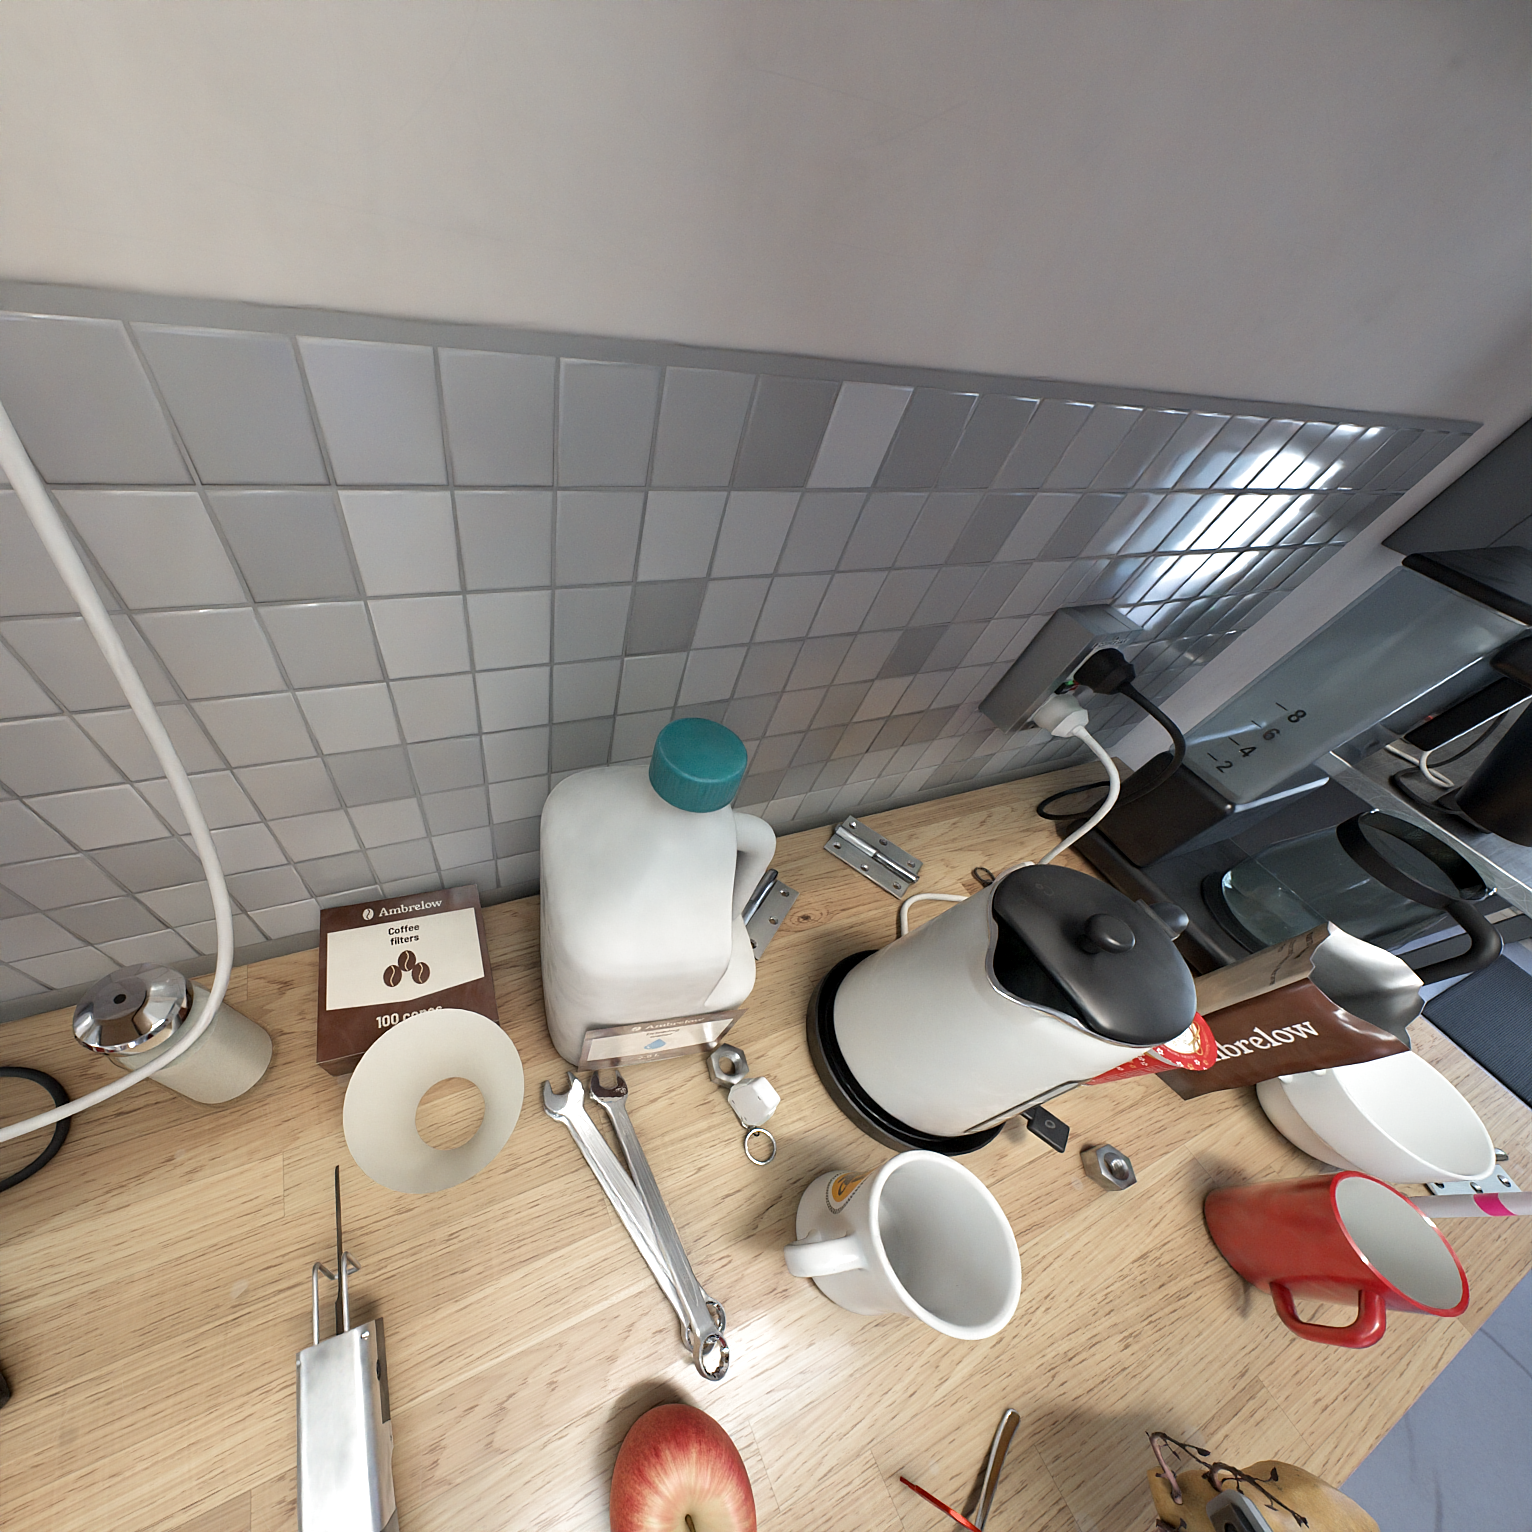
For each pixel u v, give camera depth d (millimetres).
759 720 467
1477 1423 1163
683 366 244
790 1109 452
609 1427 328
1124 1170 448
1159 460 391
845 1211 344
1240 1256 419
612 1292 366
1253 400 381
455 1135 406
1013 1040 323
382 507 245
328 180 172
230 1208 363
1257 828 1506
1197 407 366
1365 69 248
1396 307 361
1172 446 385
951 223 239
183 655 264
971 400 305
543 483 261
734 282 228
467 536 267
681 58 178
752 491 302
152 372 189
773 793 575
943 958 358
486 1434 319
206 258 176
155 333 183
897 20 188
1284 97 245
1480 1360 1234
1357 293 342
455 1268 361
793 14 179
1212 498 447
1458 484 564
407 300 199
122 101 150
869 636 430
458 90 168
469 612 299
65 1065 397
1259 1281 414
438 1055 414
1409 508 578
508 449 244
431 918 463
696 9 171
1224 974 503
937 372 286
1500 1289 448
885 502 337
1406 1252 384
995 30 198
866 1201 319
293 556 248
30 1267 333
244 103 157
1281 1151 491
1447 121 279
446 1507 301
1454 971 464
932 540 375
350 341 201
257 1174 376
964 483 347
